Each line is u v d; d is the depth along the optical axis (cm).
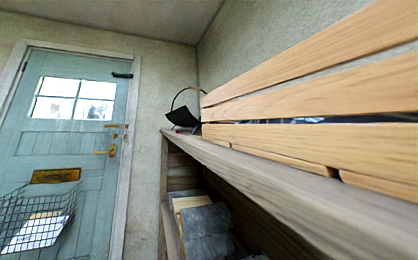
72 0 69.1
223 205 48.2
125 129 74.9
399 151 5.6
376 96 6.2
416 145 5.2
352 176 6.8
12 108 64.6
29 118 65.2
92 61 81.6
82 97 74.8
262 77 12.9
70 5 72.0
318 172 8.2
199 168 79.4
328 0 26.6
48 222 53.3
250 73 14.5
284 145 10.4
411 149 5.3
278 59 11.3
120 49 88.4
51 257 54.7
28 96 67.7
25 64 70.8
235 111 16.7
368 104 6.4
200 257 35.4
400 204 5.2
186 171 76.9
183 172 76.3
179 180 69.2
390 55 19.2
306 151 8.9
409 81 5.4
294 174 8.3
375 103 6.2
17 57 69.5
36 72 71.8
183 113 42.1
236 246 40.7
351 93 7.0
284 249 30.5
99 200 63.1
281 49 35.7
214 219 42.9
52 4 71.7
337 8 25.2
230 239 40.6
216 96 22.0
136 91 80.9
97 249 58.1
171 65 95.3
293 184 6.8
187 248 36.2
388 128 5.9
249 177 8.4
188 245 36.8
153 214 66.8
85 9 74.4
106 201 63.7
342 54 7.4
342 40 7.5
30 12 77.3
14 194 56.4
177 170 75.8
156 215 67.0
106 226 61.1
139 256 60.8
